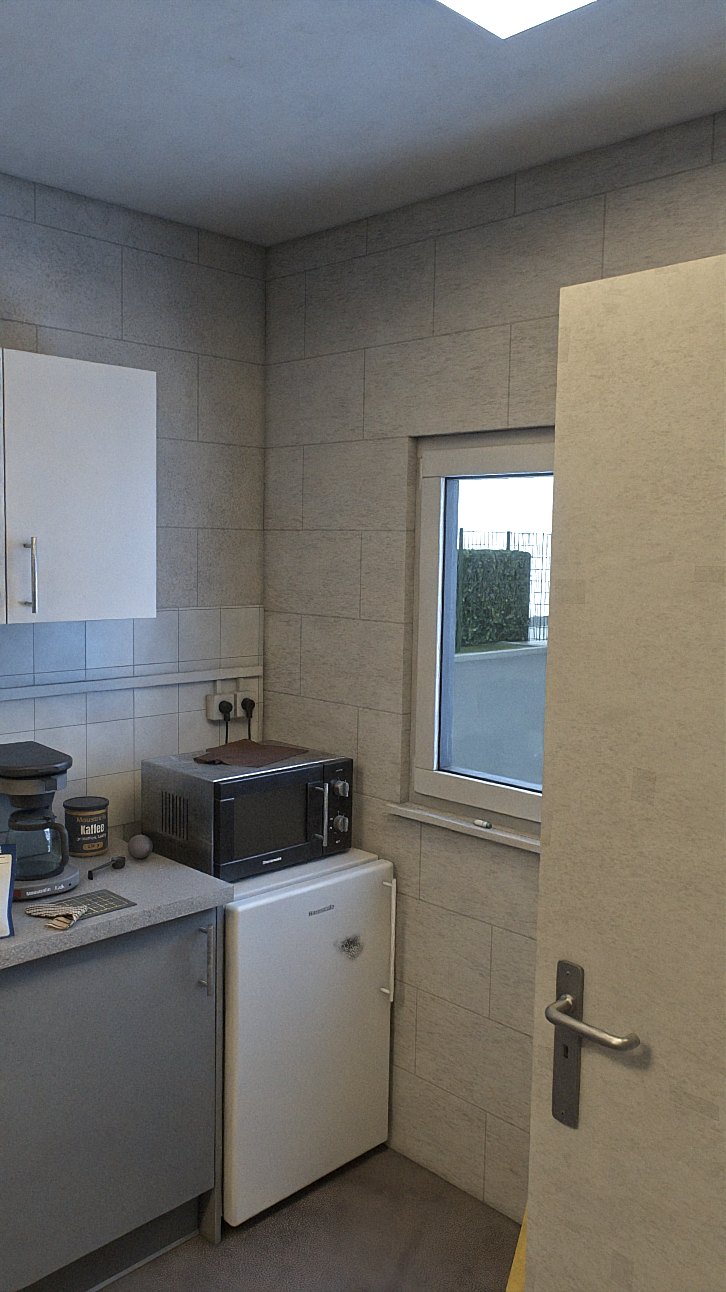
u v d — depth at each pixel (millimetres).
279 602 3147
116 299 2760
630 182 2236
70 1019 2172
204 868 2590
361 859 2819
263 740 3237
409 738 2836
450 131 2211
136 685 2873
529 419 2457
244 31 1796
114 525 2435
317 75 1959
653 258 2207
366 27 1774
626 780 1413
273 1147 2578
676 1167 1386
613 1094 1454
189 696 3024
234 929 2442
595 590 1434
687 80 1952
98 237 2709
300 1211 2641
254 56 1888
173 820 2677
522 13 1636
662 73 1925
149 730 2935
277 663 3169
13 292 2558
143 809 2777
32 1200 2143
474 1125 2698
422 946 2797
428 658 2743
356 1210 2649
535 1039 1553
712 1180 1347
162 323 2867
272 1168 2581
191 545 2995
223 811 2537
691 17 1722
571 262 2352
